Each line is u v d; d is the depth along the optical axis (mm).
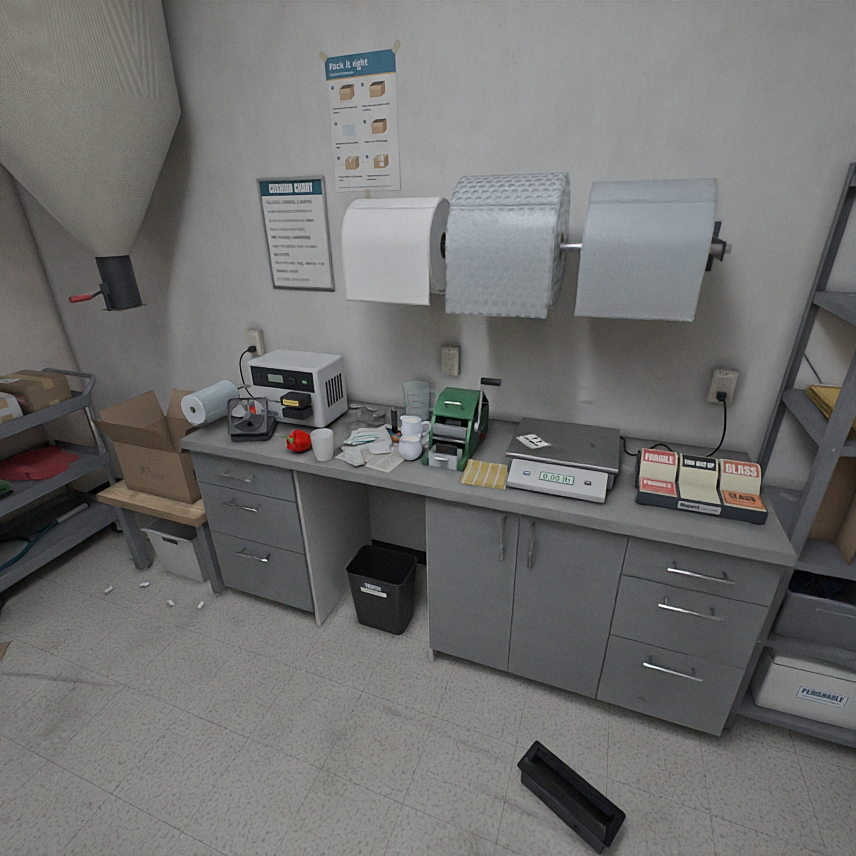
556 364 1869
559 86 1510
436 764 1639
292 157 1909
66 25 1381
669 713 1644
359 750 1685
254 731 1752
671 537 1346
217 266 2249
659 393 1777
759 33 1306
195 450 1917
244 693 1890
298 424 2041
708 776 1591
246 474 1915
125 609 2298
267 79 1820
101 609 2300
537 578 1610
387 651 2057
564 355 1844
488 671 1961
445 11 1536
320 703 1847
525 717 1784
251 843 1444
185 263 2308
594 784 1575
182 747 1705
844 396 1193
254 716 1804
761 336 1589
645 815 1493
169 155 2101
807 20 1264
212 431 1991
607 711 1799
